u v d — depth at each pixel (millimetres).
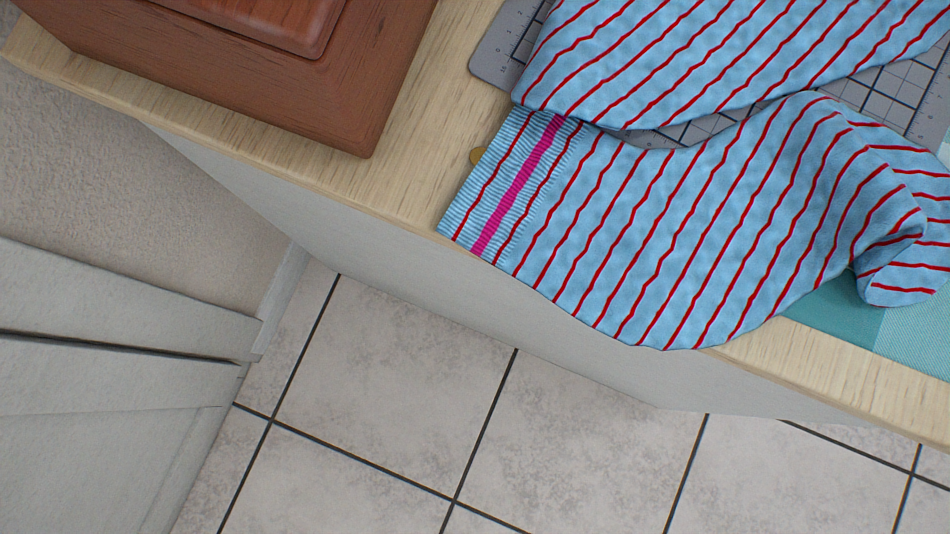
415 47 395
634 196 376
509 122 386
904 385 366
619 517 1071
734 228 375
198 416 953
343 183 389
